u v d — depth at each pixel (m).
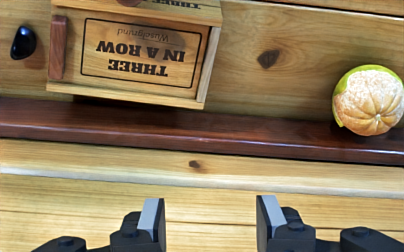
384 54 0.623
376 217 0.581
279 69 0.628
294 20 0.596
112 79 0.579
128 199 0.559
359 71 0.598
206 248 0.523
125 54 0.564
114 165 0.594
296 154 0.630
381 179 0.629
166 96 0.590
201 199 0.572
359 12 0.596
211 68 0.570
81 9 0.535
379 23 0.601
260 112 0.659
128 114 0.631
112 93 0.581
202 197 0.574
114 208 0.548
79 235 0.516
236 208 0.568
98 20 0.542
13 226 0.513
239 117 0.652
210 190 0.584
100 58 0.565
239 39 0.606
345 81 0.598
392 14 0.596
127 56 0.565
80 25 0.544
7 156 0.584
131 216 0.215
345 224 0.568
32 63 0.611
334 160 0.637
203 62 0.574
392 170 0.644
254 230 0.548
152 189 0.575
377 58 0.625
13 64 0.610
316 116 0.665
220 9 0.558
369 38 0.611
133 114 0.632
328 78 0.637
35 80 0.623
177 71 0.577
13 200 0.538
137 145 0.614
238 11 0.588
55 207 0.539
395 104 0.587
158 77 0.580
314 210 0.579
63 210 0.537
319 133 0.647
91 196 0.556
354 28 0.604
